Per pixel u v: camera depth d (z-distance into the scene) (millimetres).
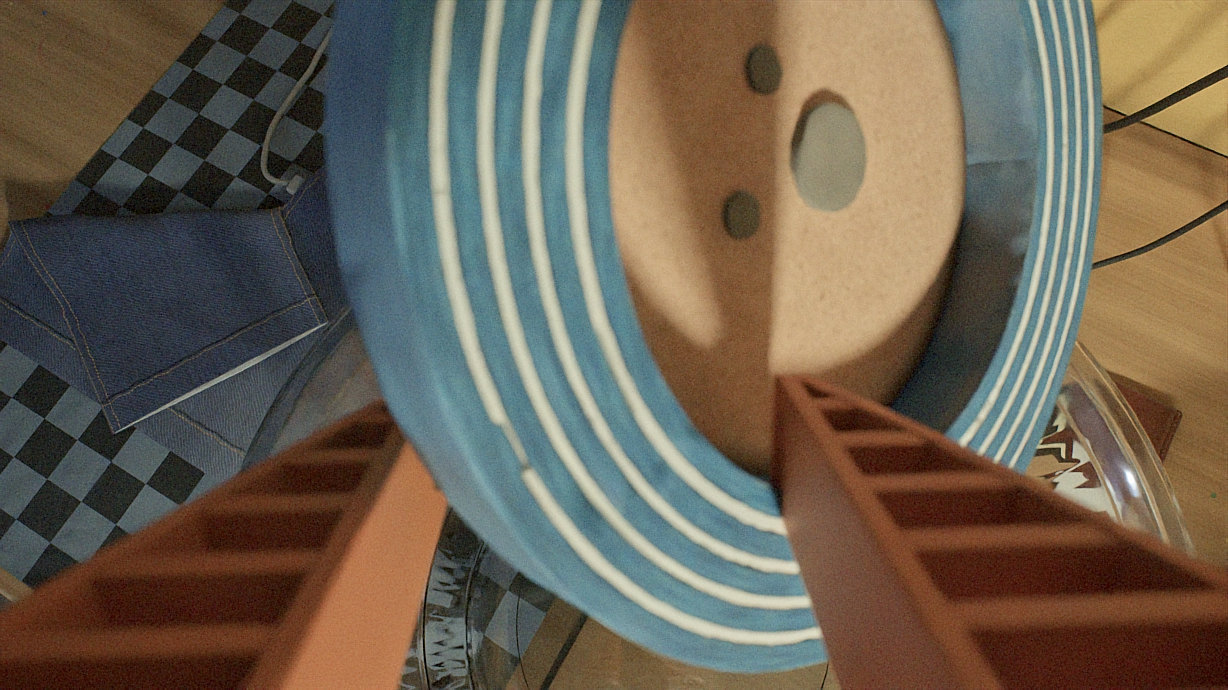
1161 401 545
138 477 554
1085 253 170
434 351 87
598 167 96
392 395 101
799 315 141
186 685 68
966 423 150
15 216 625
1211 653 69
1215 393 545
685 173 122
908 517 91
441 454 97
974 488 90
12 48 677
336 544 82
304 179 610
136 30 677
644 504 106
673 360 125
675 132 120
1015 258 158
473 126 86
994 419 156
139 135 643
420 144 83
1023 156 156
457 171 86
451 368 88
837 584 93
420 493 111
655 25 116
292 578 79
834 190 140
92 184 630
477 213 88
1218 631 68
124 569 79
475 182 87
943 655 64
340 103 92
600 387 100
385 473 96
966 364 156
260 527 90
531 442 95
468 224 87
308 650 69
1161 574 76
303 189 604
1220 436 536
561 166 93
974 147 164
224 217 598
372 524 88
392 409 103
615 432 102
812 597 105
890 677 76
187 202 621
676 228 123
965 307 163
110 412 564
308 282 590
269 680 63
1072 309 170
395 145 82
